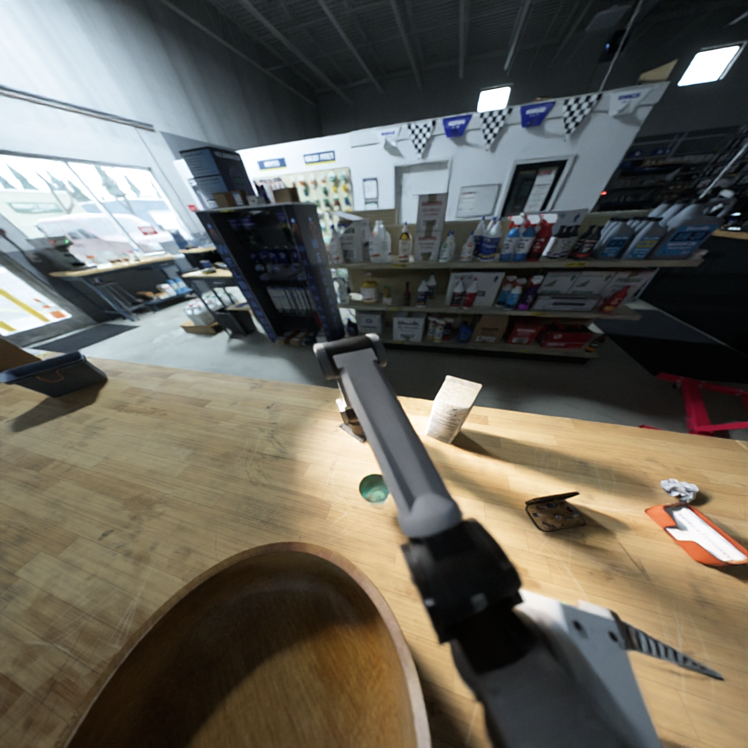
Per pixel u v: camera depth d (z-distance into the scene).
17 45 2.497
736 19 4.650
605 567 0.366
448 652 0.305
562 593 0.344
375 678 0.277
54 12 2.669
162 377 0.899
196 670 0.293
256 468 0.547
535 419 0.620
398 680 0.259
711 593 0.336
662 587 0.344
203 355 2.468
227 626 0.323
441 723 0.263
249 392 0.789
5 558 0.423
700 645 0.298
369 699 0.267
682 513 0.397
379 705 0.261
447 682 0.286
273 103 5.743
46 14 2.624
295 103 6.430
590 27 4.277
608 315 1.532
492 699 0.111
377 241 1.519
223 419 0.688
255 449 0.592
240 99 4.932
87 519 0.472
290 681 0.284
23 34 2.517
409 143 3.148
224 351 2.517
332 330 2.318
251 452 0.585
